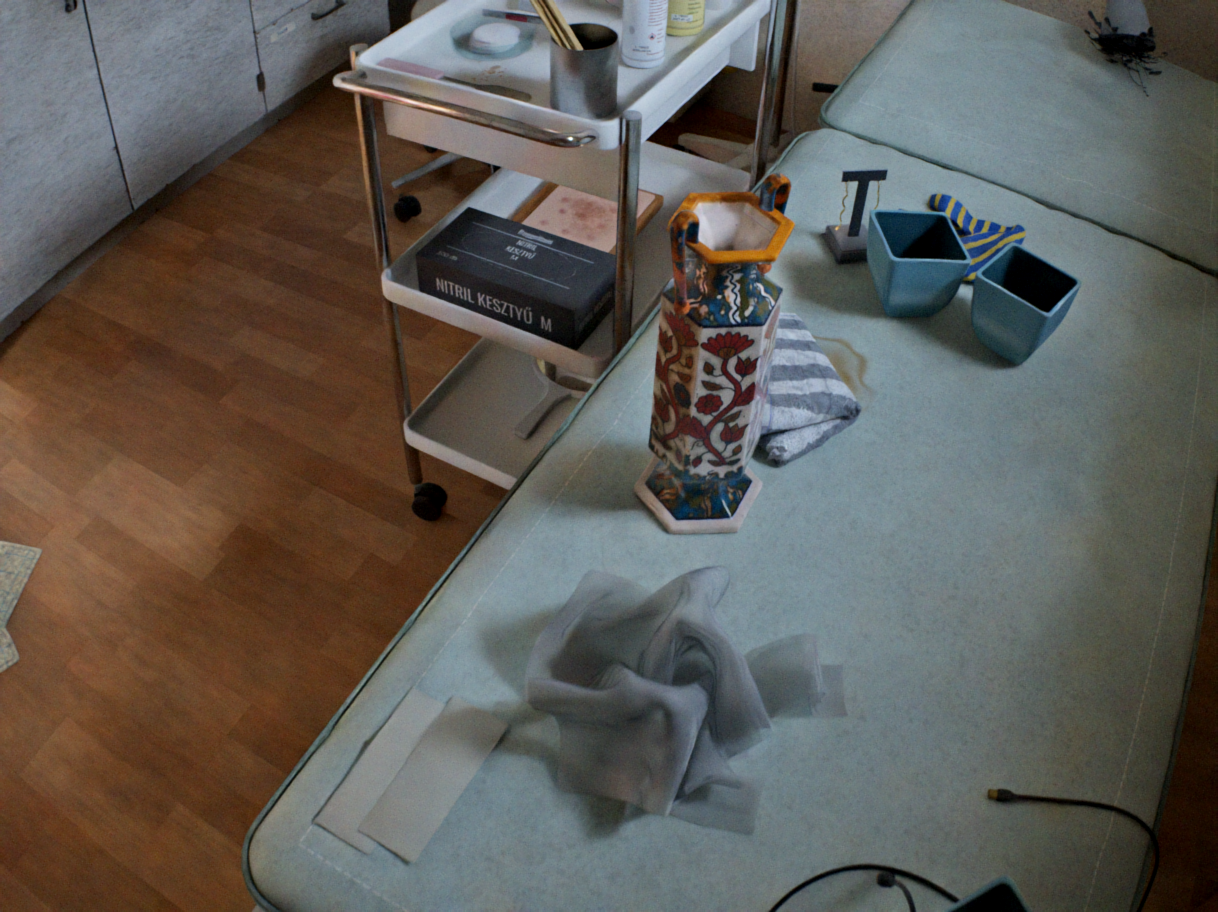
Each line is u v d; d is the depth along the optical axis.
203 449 1.838
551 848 0.703
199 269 2.185
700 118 2.615
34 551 1.660
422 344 2.036
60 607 1.593
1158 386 1.039
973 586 0.864
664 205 1.543
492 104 1.082
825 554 0.883
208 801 1.394
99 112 1.955
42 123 1.823
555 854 0.700
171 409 1.902
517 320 1.331
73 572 1.642
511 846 0.703
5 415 1.879
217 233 2.273
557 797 0.729
